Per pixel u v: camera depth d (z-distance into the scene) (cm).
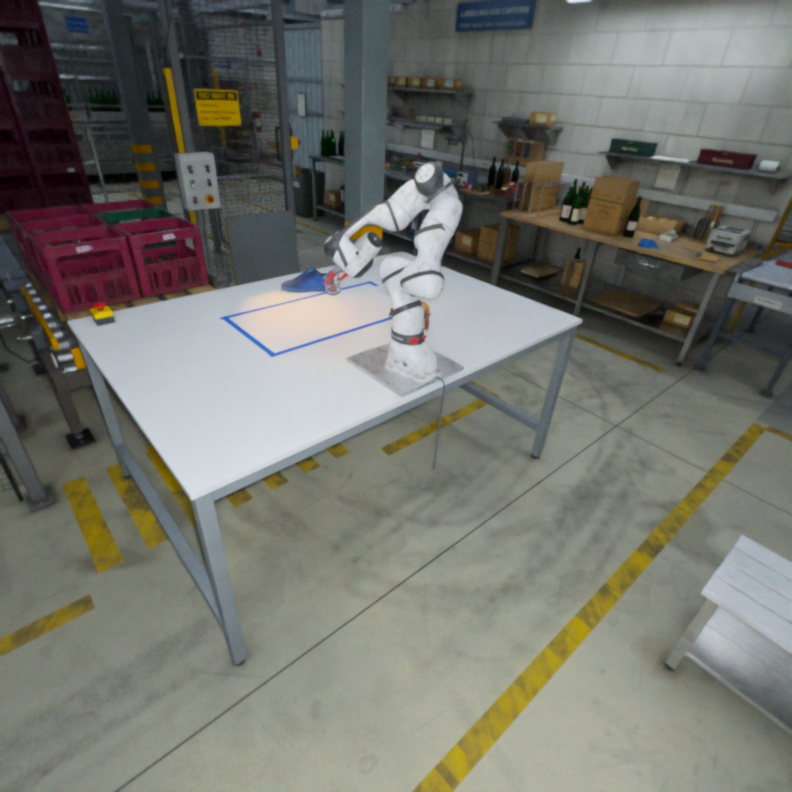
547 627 189.4
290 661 173.4
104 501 232.9
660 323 396.9
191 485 125.1
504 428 299.8
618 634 188.4
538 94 476.2
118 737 151.0
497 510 240.9
